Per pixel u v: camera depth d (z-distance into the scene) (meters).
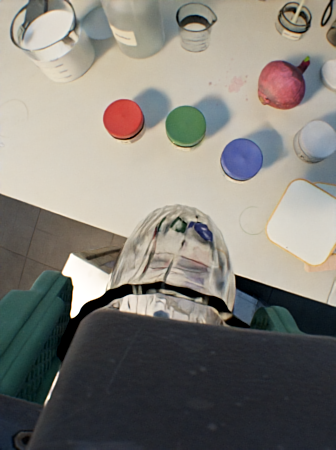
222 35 0.515
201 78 0.517
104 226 0.526
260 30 0.511
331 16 0.502
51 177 0.532
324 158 0.469
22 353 0.076
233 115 0.514
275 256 0.510
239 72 0.513
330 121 0.504
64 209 0.530
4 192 0.537
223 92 0.515
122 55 0.525
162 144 0.521
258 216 0.512
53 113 0.532
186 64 0.519
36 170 0.534
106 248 0.683
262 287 1.397
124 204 0.524
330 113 0.504
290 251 0.479
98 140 0.527
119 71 0.525
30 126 0.535
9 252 1.467
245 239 0.513
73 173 0.530
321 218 0.467
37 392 0.093
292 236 0.478
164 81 0.521
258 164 0.466
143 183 0.522
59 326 0.116
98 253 0.592
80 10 0.531
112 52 0.526
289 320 0.118
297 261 0.507
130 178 0.524
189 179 0.518
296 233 0.477
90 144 0.528
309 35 0.505
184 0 0.519
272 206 0.510
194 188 0.518
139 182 0.523
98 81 0.528
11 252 1.466
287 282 0.508
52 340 0.107
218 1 0.515
